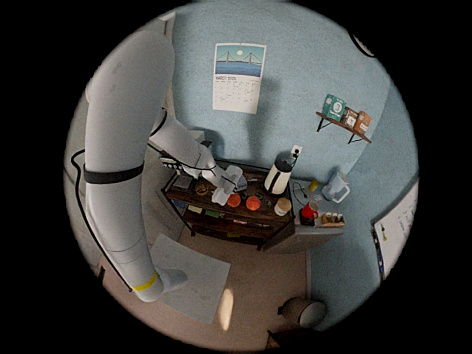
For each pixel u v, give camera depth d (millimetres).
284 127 692
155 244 426
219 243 1210
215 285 348
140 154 89
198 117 726
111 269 502
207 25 275
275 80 502
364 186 592
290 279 908
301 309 441
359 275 324
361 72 269
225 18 242
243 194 734
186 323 410
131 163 78
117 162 61
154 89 67
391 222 259
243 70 485
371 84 282
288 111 615
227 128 762
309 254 1070
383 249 241
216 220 973
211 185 771
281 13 178
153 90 67
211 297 301
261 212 659
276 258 1115
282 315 567
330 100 438
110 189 58
